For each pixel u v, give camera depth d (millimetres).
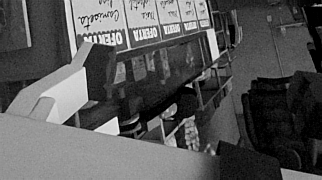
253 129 2667
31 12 614
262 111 2614
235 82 5902
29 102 85
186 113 1108
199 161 61
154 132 2743
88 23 618
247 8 5802
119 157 61
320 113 88
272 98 2560
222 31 4783
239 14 5888
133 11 800
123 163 60
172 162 61
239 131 5835
